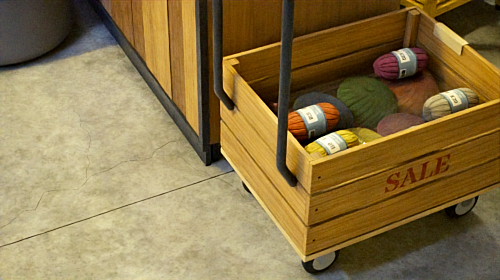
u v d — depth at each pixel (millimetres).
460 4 2833
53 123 2484
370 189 1867
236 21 2092
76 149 2395
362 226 1934
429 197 1993
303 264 2009
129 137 2440
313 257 1914
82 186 2277
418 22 2219
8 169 2325
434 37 2179
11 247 2100
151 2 2331
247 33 2130
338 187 1814
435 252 2111
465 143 1937
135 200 2239
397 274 2053
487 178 2064
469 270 2066
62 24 2737
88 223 2170
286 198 1897
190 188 2278
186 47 2176
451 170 1972
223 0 2037
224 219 2189
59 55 2759
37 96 2585
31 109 2535
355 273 2054
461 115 1868
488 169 2043
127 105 2557
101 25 2904
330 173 1770
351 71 2242
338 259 2088
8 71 2685
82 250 2097
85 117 2509
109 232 2147
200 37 2049
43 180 2293
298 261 2081
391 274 2053
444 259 2093
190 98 2262
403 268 2068
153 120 2503
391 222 1979
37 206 2215
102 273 2040
